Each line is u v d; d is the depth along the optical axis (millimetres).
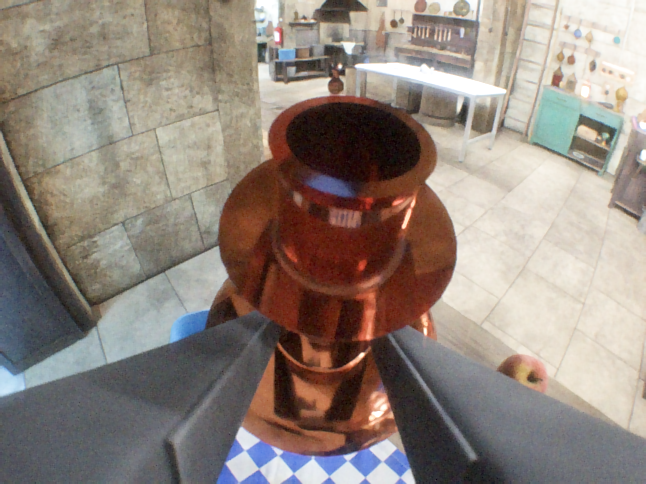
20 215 862
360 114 60
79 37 829
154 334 1327
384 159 65
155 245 1557
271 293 60
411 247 72
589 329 1334
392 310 60
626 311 1404
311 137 62
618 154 2966
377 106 58
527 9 2922
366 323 58
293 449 100
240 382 55
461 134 3646
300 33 5912
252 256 66
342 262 58
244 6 1222
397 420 58
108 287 1449
